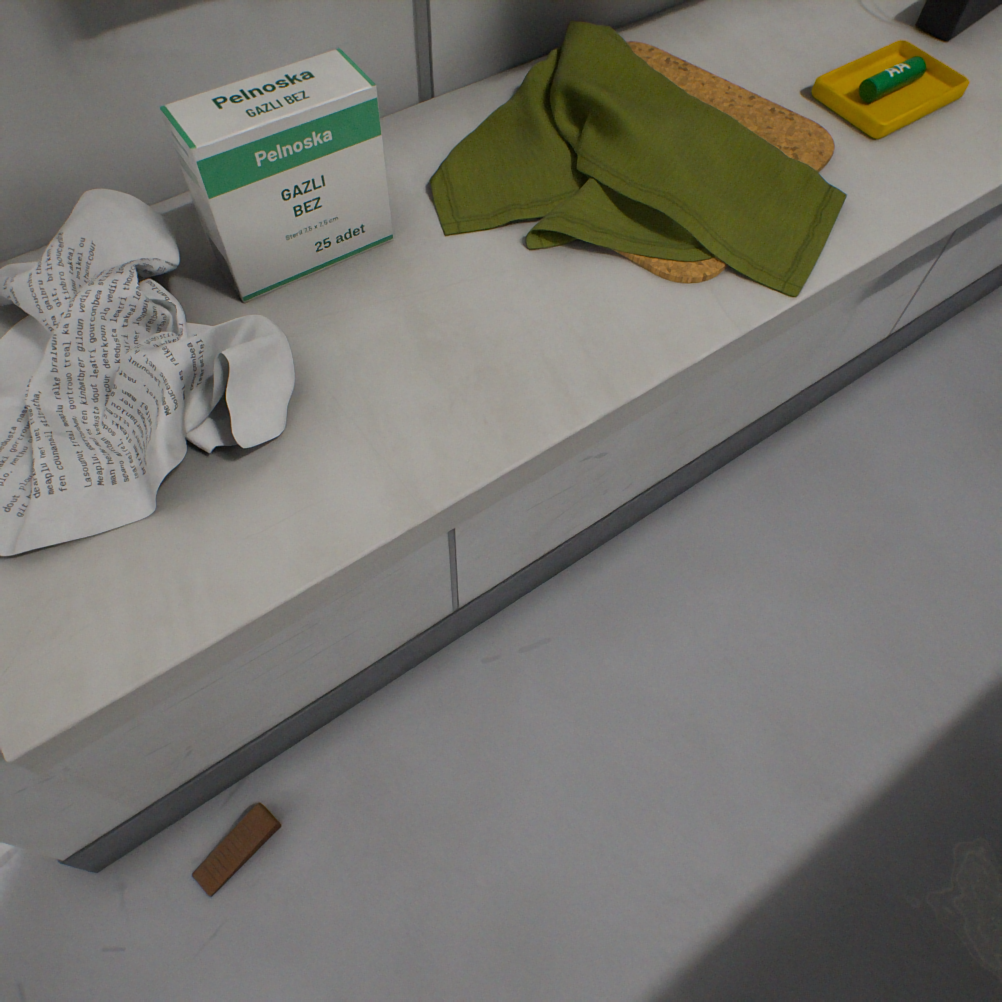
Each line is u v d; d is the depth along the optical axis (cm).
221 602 33.1
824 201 46.4
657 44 55.5
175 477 36.0
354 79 36.8
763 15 57.9
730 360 43.5
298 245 40.8
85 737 31.6
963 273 154.2
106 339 35.9
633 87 49.2
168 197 45.5
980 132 51.8
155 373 33.9
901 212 47.4
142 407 35.4
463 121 50.2
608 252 44.6
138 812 105.2
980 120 52.4
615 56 49.6
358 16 44.5
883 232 46.4
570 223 43.9
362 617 103.0
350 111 37.0
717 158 47.1
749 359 119.0
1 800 82.3
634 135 44.8
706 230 43.9
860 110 50.5
